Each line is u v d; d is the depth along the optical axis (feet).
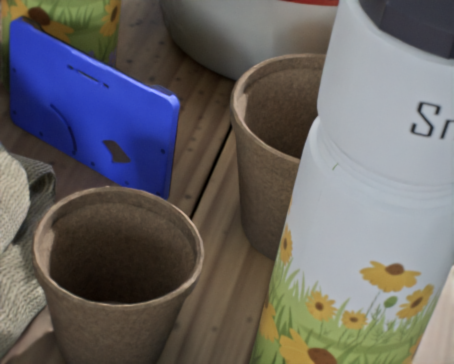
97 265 1.511
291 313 1.284
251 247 1.683
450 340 1.590
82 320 1.341
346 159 1.126
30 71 1.733
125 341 1.372
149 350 1.419
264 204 1.583
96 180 1.752
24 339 1.494
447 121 1.034
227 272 1.638
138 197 1.463
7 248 1.502
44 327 1.514
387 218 1.126
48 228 1.414
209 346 1.527
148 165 1.686
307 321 1.266
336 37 1.078
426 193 1.118
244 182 1.604
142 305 1.312
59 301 1.323
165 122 1.614
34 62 1.716
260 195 1.576
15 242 1.516
